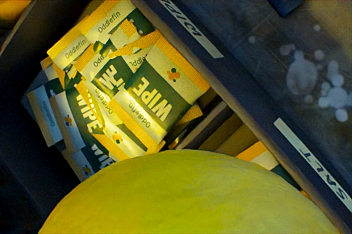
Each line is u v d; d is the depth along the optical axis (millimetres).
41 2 307
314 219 71
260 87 312
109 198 74
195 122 341
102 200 74
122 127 332
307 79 308
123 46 320
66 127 357
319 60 303
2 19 370
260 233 64
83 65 336
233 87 271
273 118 284
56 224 79
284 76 315
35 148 373
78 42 339
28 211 434
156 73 308
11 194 439
